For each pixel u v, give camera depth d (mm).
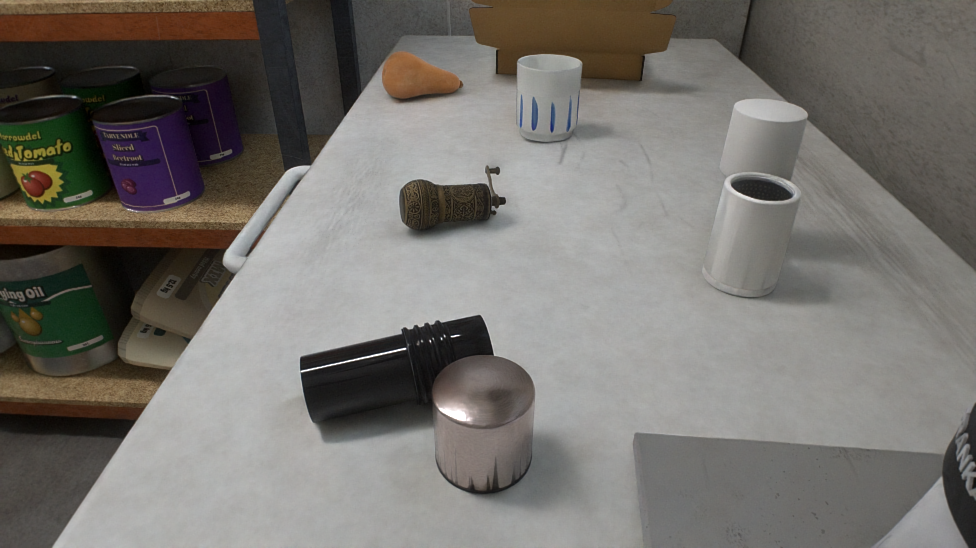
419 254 553
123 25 934
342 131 810
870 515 314
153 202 1142
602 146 764
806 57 1056
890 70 814
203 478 350
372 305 489
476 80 1000
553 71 720
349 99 1401
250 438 375
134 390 1434
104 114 1100
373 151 752
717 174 695
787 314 478
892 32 810
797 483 331
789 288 508
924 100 744
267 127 1495
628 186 669
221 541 317
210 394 407
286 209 626
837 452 349
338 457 364
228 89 1319
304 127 1040
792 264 538
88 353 1466
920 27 752
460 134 799
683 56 1128
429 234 583
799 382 415
